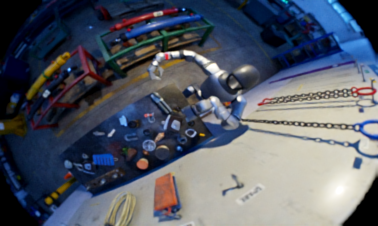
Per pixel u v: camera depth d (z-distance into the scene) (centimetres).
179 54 59.9
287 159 24.2
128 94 148.6
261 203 16.3
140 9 135.9
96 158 57.4
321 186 9.1
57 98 74.6
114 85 143.4
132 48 94.7
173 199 24.8
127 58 126.6
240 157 39.3
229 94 57.7
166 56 58.9
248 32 198.2
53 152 110.0
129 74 148.0
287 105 53.0
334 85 29.8
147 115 71.9
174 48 161.6
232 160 40.2
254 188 22.1
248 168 31.2
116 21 133.9
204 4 174.3
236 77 39.3
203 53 172.1
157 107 76.0
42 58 79.2
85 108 132.6
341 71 28.9
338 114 18.8
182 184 39.5
